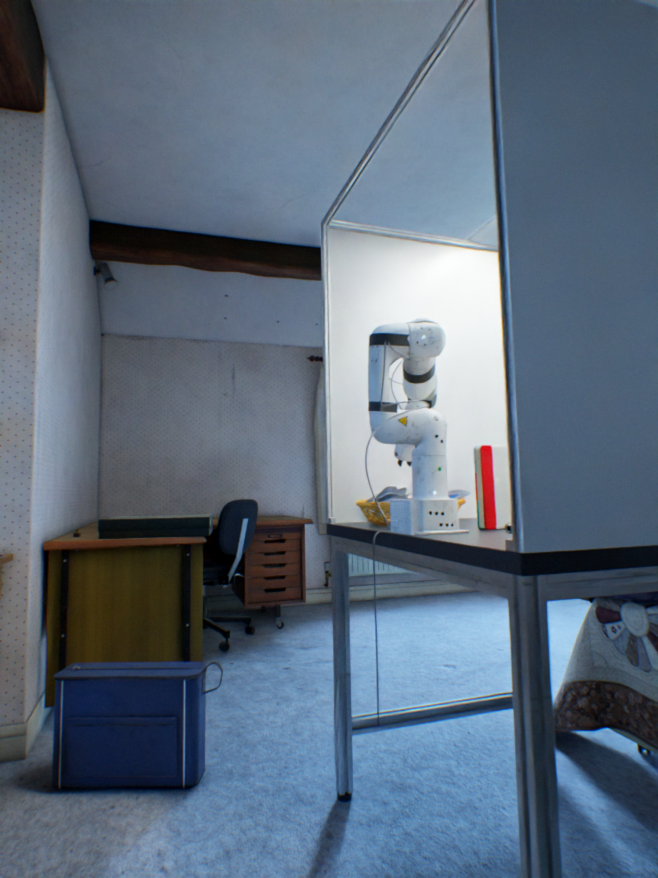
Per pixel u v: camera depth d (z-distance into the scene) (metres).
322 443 4.399
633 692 1.760
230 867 1.300
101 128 2.543
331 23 1.996
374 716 1.625
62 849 1.377
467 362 1.901
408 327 1.224
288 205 3.252
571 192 0.896
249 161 2.815
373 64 2.191
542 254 0.864
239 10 1.936
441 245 1.914
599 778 1.669
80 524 3.144
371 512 1.488
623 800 1.550
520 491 0.808
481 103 2.423
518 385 0.825
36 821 1.498
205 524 2.281
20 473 1.948
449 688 2.451
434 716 1.681
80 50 2.097
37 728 2.031
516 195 0.859
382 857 1.326
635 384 0.899
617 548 0.862
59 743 1.657
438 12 1.958
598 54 0.946
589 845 1.357
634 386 0.898
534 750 0.791
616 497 0.864
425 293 1.875
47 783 1.697
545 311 0.855
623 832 1.406
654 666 1.663
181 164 2.831
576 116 0.915
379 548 1.320
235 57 2.144
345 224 1.783
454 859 1.314
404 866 1.293
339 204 1.643
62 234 2.470
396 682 2.540
